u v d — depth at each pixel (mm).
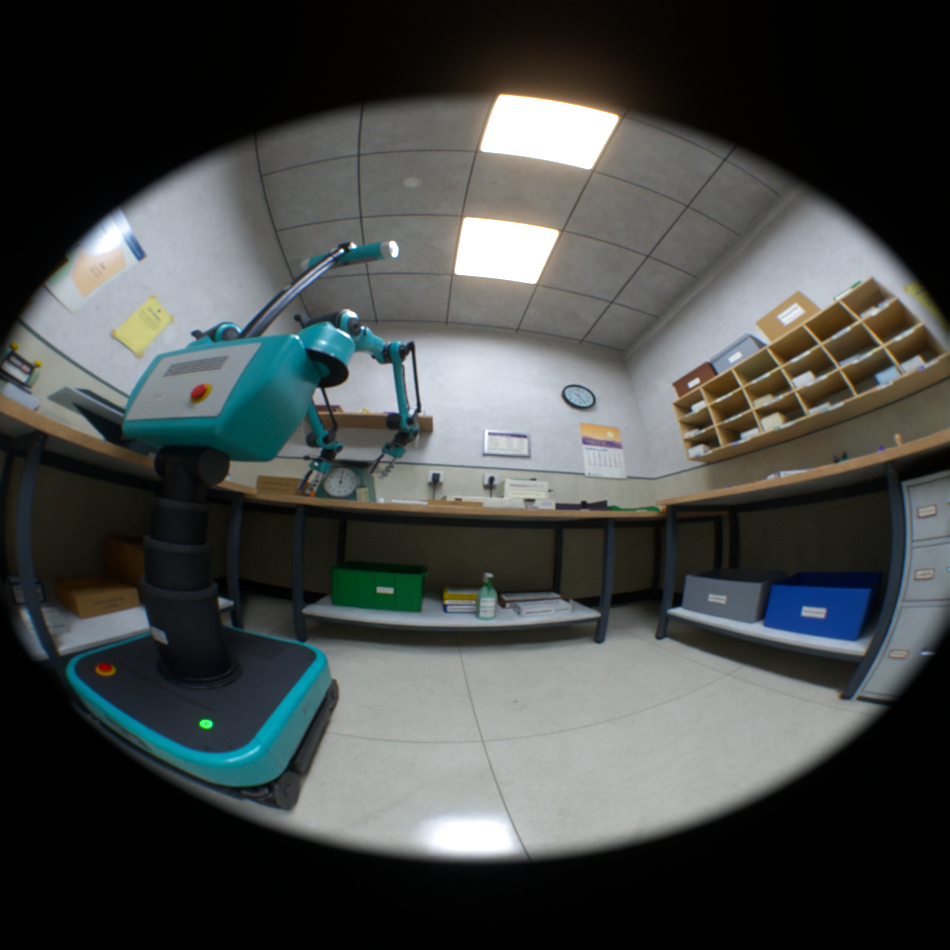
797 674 234
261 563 1339
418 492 1622
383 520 1485
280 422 404
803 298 364
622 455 1899
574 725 365
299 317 446
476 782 156
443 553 1541
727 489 721
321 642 818
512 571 1564
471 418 1810
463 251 1162
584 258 1141
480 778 171
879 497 330
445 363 1920
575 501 1746
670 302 1403
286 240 791
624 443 1939
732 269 737
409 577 1055
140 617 280
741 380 913
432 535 1562
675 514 1040
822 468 375
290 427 441
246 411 310
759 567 896
